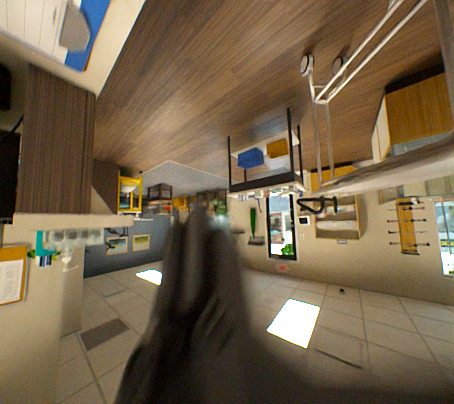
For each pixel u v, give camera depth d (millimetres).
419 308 2818
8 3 272
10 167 634
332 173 1281
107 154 2857
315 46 1205
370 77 1494
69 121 427
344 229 3891
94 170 3026
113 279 5063
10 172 633
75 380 1746
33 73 382
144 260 6791
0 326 1311
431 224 3054
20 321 1390
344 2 965
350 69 1405
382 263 3451
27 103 372
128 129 2144
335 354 1939
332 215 4062
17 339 1371
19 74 409
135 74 1369
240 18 1021
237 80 1468
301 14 1013
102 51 364
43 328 1489
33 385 1419
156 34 1088
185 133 2294
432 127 1360
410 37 1171
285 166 3893
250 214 5417
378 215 3530
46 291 1520
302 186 1942
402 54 1292
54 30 313
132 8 294
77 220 425
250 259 5524
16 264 1389
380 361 1823
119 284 4585
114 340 2336
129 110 1793
